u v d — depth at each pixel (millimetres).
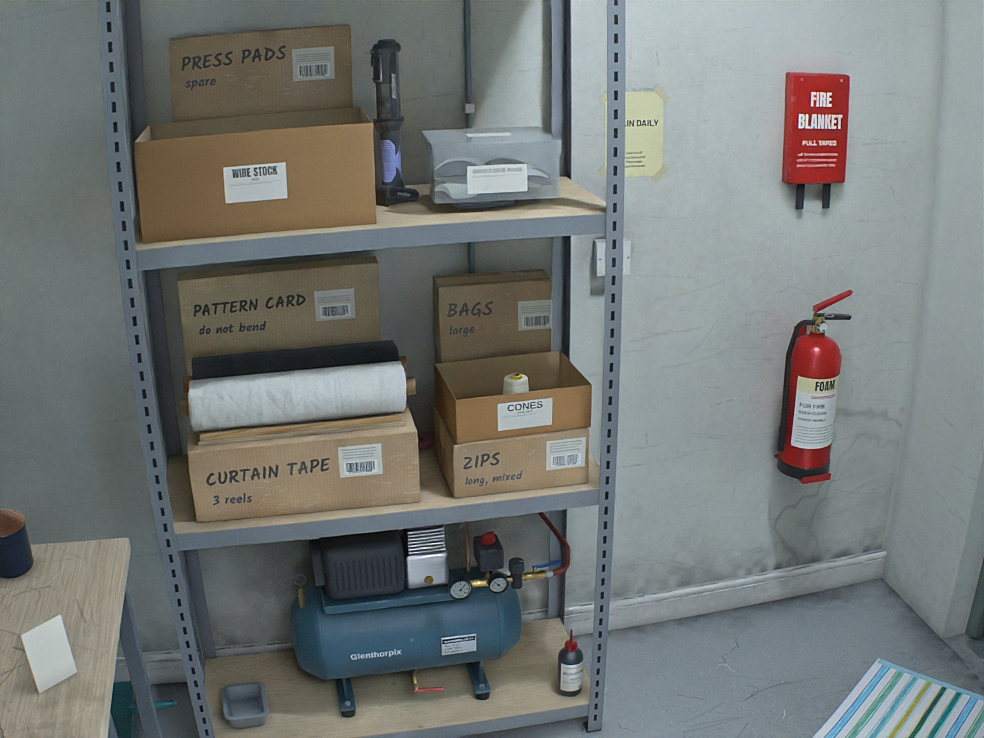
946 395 2792
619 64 1997
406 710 2537
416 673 2519
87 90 2191
